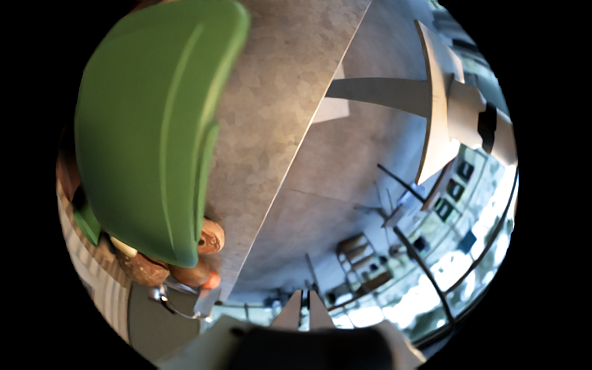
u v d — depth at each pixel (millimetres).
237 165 165
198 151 57
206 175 75
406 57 786
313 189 1380
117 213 55
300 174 1259
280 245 1765
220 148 150
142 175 51
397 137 1290
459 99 104
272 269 2134
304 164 1216
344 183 1436
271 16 83
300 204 1445
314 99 144
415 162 1606
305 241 1837
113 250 147
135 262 150
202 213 89
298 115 150
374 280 1404
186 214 72
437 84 115
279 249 1814
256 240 1611
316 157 1206
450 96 124
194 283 191
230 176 170
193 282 184
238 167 167
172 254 87
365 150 1281
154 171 53
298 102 143
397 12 426
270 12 79
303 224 1626
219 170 163
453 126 152
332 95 667
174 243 83
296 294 119
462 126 125
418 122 1247
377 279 1399
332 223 1756
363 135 1189
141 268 156
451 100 126
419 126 1283
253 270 2045
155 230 71
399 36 643
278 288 2822
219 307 3807
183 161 57
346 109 1019
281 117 148
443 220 2000
